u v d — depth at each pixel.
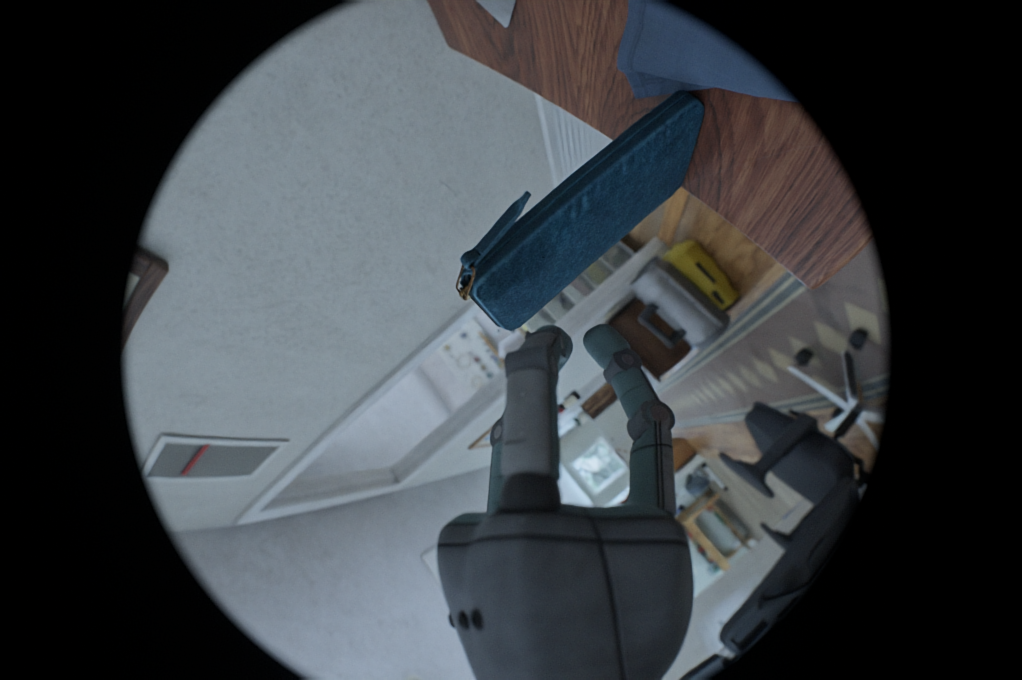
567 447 8.118
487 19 0.281
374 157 0.467
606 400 4.810
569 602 0.080
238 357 0.567
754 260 1.307
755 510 4.182
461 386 3.997
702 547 5.896
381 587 1.347
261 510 1.049
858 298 0.942
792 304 1.274
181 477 0.663
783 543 1.192
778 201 0.190
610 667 0.076
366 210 0.526
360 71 0.365
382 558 1.483
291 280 0.530
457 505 2.466
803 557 0.845
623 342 0.182
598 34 0.204
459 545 0.106
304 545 1.193
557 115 0.608
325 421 0.918
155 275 0.352
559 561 0.084
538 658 0.075
